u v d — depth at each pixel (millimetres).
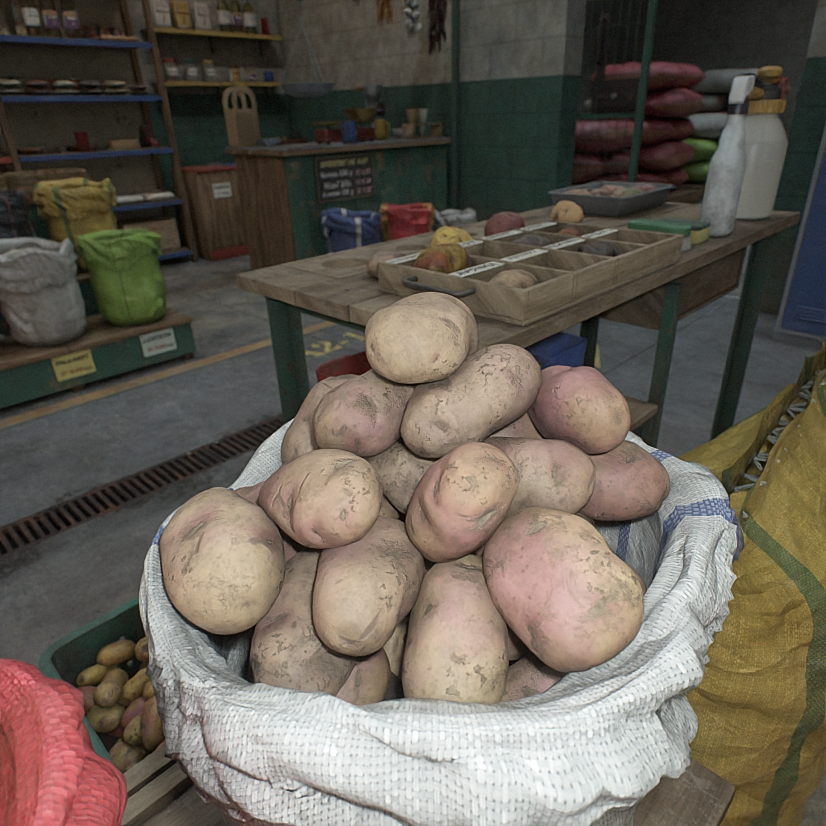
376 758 234
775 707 634
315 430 391
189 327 2833
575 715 241
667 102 6053
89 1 4157
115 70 4388
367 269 909
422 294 391
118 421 2310
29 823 199
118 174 4603
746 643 605
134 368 2704
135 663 976
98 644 918
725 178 1093
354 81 4801
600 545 290
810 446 707
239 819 313
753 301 1478
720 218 1123
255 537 318
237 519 325
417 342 344
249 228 3922
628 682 257
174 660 302
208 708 266
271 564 315
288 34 5145
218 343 3076
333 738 235
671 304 1103
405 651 304
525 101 3842
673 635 279
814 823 961
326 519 302
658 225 1049
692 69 6307
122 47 4188
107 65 4343
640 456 390
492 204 4282
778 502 609
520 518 313
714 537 335
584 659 268
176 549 321
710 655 631
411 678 286
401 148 3993
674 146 6384
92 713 833
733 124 1086
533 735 235
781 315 2822
